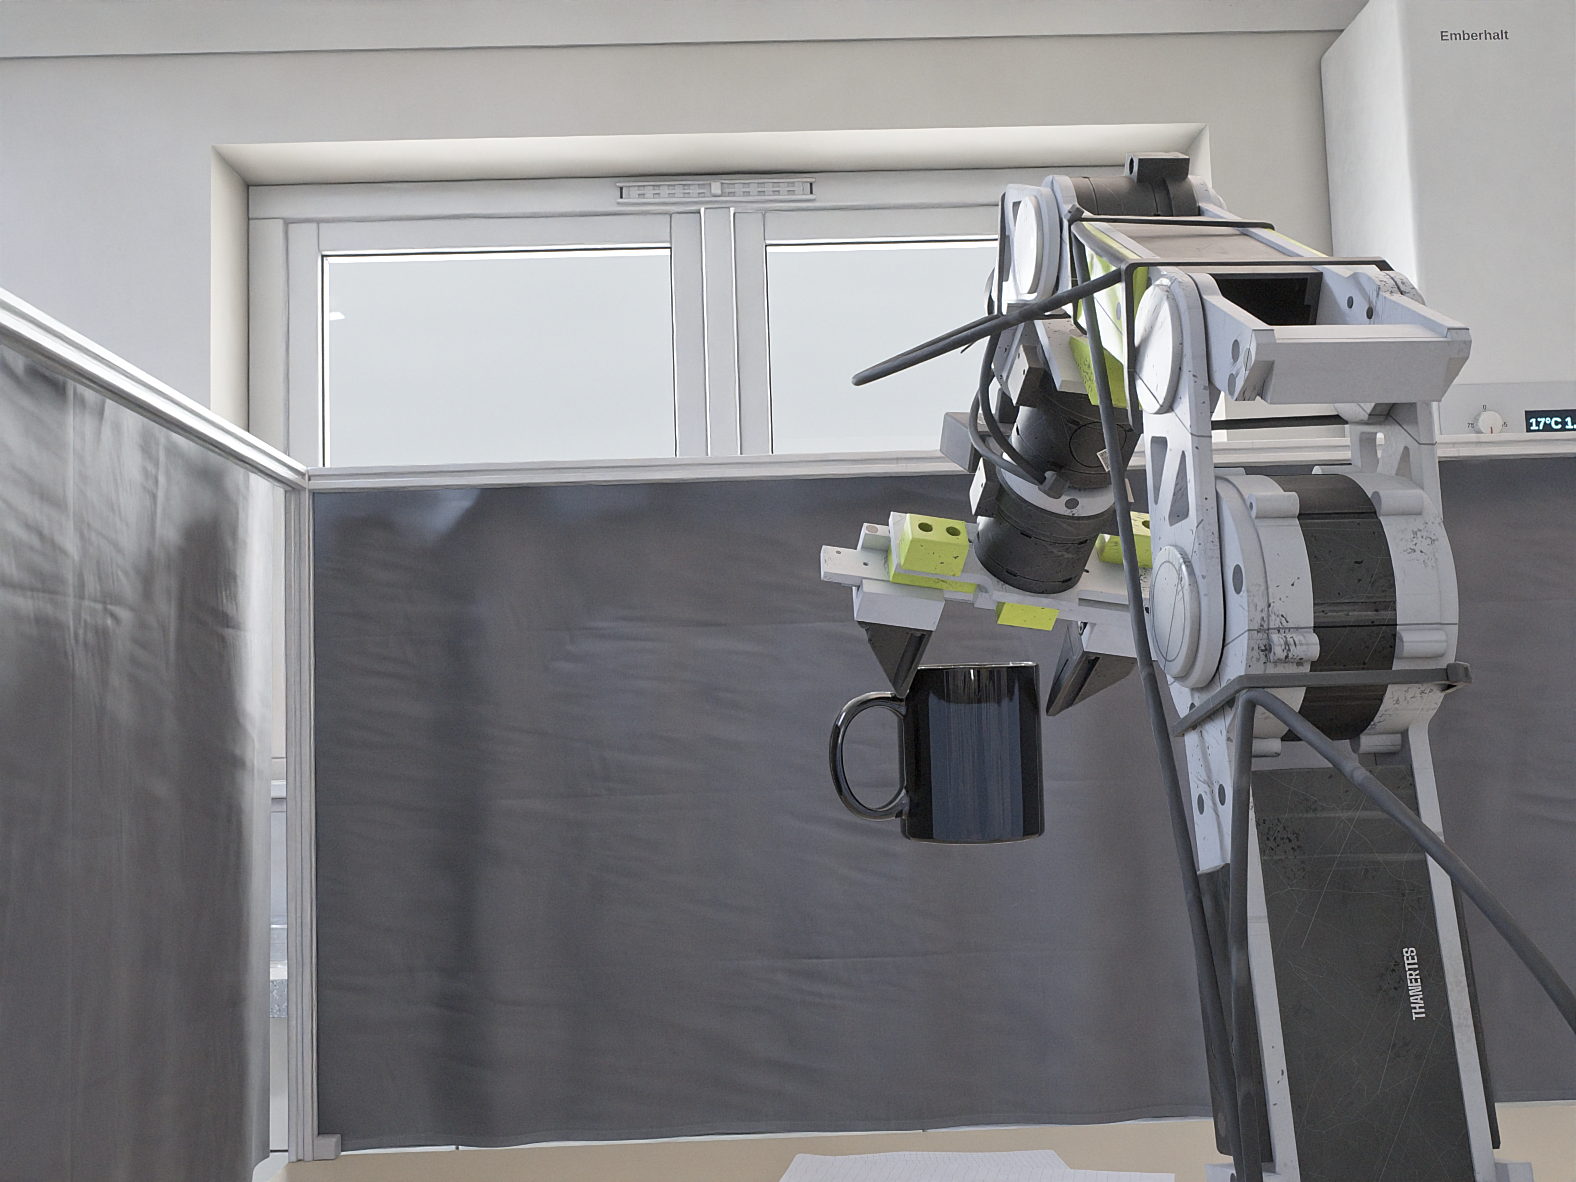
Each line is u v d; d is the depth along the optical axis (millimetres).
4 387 884
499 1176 1255
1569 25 2102
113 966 996
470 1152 1331
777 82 2367
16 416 897
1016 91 2375
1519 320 2064
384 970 1368
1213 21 2383
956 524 771
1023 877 1384
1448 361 447
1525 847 1401
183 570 1159
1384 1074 449
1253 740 477
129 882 1036
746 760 1393
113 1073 991
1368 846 467
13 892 877
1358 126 2245
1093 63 2382
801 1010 1372
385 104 2348
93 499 989
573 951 1372
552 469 1378
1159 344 493
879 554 806
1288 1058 448
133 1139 1030
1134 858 1391
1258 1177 422
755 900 1383
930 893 1377
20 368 904
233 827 1233
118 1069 1002
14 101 2334
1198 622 471
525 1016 1360
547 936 1373
